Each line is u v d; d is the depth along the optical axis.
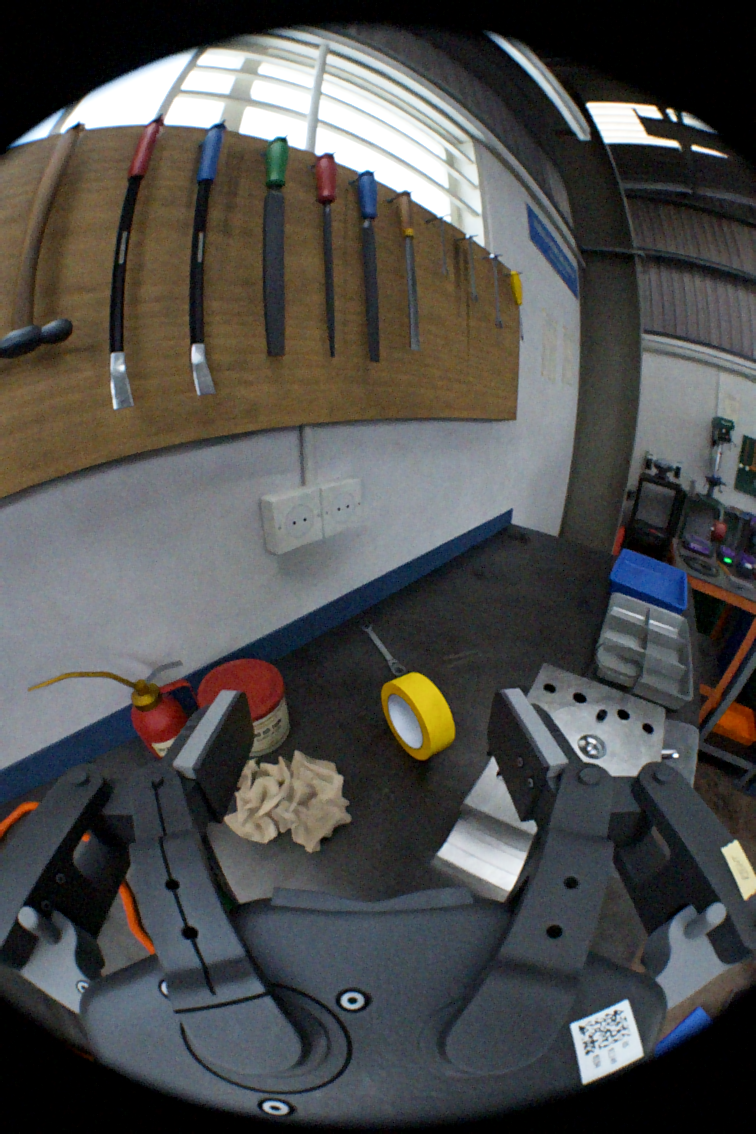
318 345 0.404
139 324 0.237
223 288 0.280
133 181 0.107
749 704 1.003
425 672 0.572
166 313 0.252
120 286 0.174
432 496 0.802
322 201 0.260
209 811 0.067
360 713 0.495
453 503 0.885
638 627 0.608
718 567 0.928
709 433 2.282
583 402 1.652
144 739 0.364
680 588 0.767
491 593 0.797
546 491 1.522
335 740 0.450
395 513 0.720
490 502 1.058
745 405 1.826
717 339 1.794
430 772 0.401
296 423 0.431
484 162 0.459
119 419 0.268
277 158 0.177
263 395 0.380
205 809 0.065
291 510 0.483
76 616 0.324
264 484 0.476
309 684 0.548
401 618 0.714
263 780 0.337
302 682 0.551
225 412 0.354
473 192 0.530
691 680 0.435
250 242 0.267
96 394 0.239
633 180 1.111
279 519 0.474
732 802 0.732
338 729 0.468
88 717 0.357
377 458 0.626
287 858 0.293
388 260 0.412
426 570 0.880
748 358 1.573
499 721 0.094
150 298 0.230
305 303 0.361
